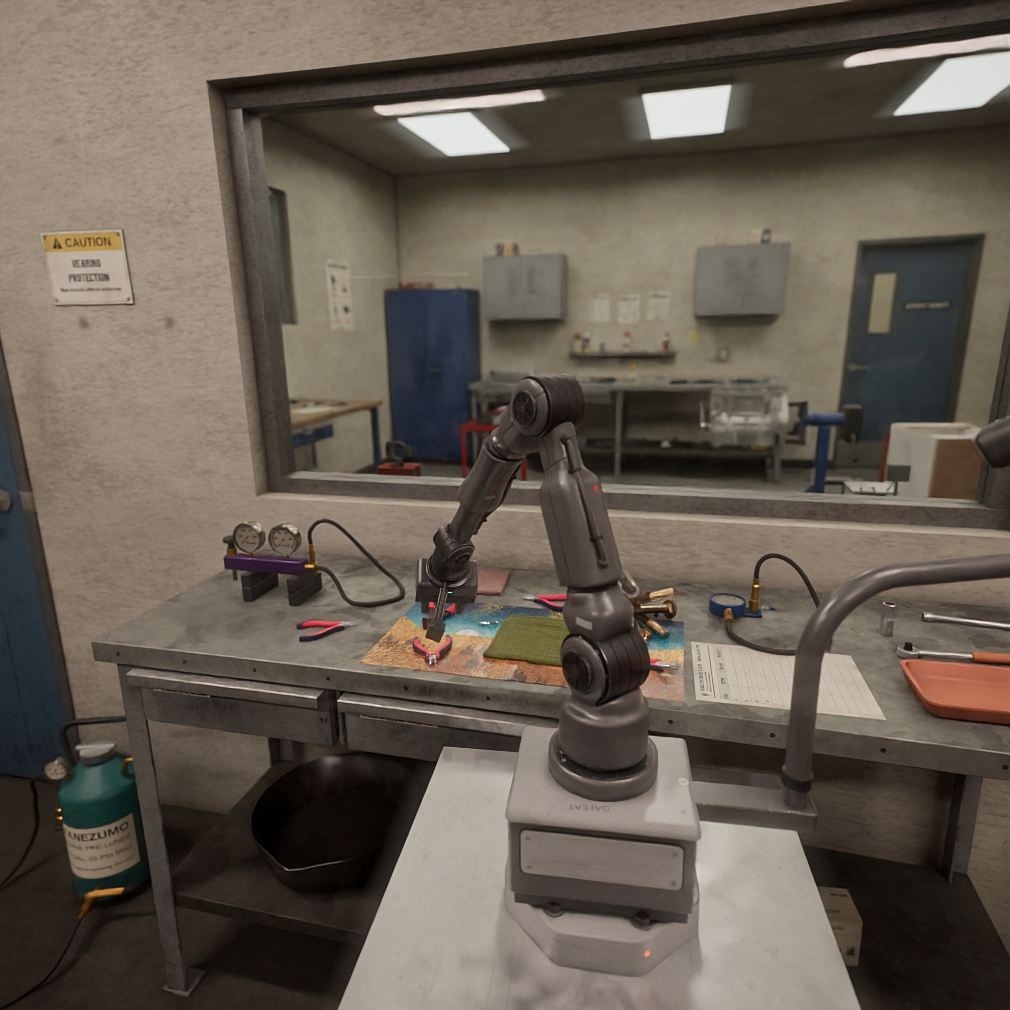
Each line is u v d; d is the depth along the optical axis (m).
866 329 6.758
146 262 1.805
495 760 1.138
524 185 7.077
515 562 1.753
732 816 0.770
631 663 0.767
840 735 1.052
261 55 1.597
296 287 5.683
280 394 1.913
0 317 1.965
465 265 7.431
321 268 6.049
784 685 1.178
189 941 1.782
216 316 1.793
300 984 1.660
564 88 4.730
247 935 1.793
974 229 6.222
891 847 1.689
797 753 0.747
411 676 1.228
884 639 1.343
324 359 6.169
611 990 0.752
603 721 0.768
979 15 1.307
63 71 1.730
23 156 1.818
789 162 6.443
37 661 2.271
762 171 6.515
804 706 0.732
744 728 1.089
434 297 7.134
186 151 1.701
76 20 1.689
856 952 1.374
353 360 6.701
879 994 1.330
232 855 1.688
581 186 6.942
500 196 7.163
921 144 6.165
